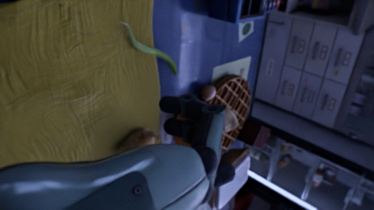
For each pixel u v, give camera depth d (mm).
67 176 96
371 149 1755
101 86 324
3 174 89
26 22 238
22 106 263
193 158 122
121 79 343
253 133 627
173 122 191
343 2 1846
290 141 1858
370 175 1571
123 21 315
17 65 247
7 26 229
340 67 1686
